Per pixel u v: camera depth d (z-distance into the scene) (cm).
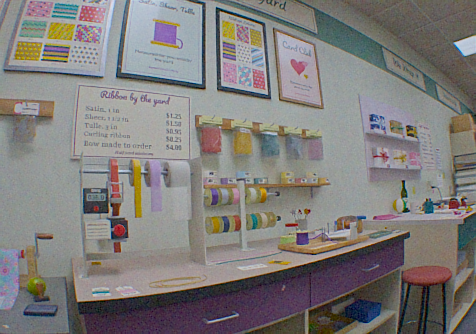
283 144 174.5
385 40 278.8
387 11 250.5
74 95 113.2
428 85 336.4
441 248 155.1
